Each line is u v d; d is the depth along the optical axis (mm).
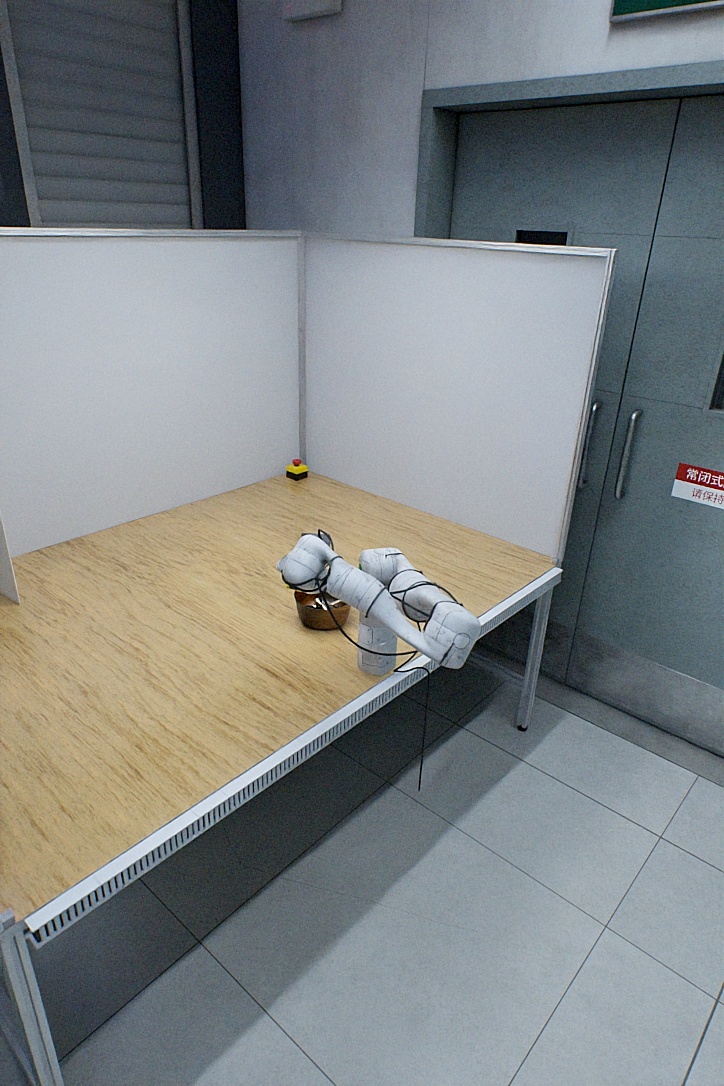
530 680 2577
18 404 2140
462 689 2911
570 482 2254
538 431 2294
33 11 2335
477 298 2297
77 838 1284
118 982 1776
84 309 2197
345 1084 1586
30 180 2458
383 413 2729
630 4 1895
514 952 1880
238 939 1888
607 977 1827
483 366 2360
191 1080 1584
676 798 2400
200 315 2514
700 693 2560
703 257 2120
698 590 2447
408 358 2564
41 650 1815
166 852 1306
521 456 2366
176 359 2498
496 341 2298
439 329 2434
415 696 2859
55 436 2258
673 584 2501
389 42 2422
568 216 2347
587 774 2489
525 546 2467
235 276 2572
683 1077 1623
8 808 1342
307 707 1640
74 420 2288
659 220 2169
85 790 1388
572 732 2690
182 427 2609
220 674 1746
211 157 2928
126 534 2468
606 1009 1754
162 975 1795
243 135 2999
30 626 1916
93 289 2199
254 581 2187
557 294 2110
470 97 2282
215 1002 1738
